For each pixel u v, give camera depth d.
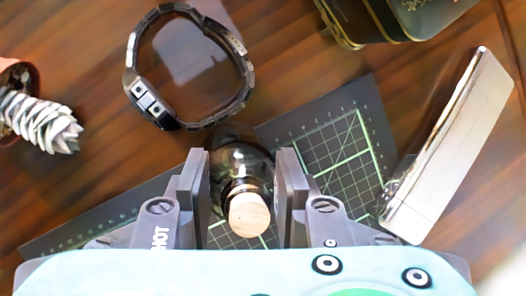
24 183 0.202
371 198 0.240
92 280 0.056
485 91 0.207
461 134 0.212
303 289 0.056
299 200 0.106
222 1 0.192
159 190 0.215
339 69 0.214
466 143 0.214
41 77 0.187
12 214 0.206
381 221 0.220
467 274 0.078
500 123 0.246
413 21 0.105
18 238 0.212
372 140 0.228
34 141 0.152
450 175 0.218
